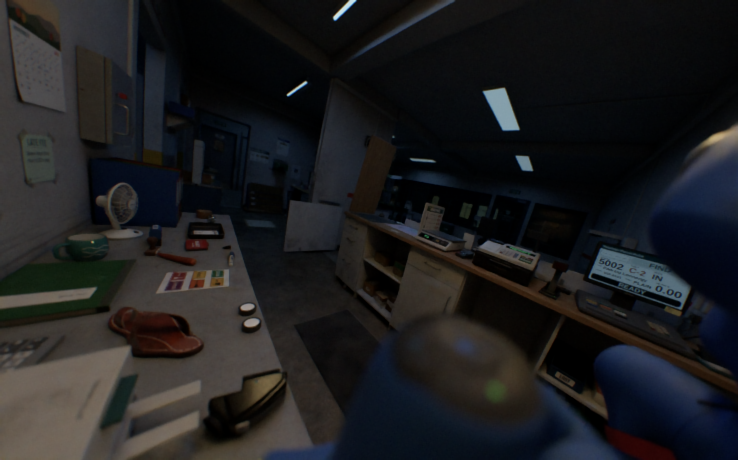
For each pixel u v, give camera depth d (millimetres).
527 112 2537
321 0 1635
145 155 1865
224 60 3089
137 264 635
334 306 1905
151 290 544
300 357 1253
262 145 4584
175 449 263
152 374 346
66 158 630
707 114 1381
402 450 62
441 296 1366
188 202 2301
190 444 273
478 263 1248
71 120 640
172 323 453
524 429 58
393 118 3422
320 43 2215
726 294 98
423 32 1508
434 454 58
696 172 119
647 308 1012
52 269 483
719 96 1330
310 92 3677
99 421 186
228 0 1636
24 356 297
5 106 419
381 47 1793
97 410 190
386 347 95
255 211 4707
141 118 1814
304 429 335
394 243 2359
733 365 177
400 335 98
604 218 3737
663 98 1634
